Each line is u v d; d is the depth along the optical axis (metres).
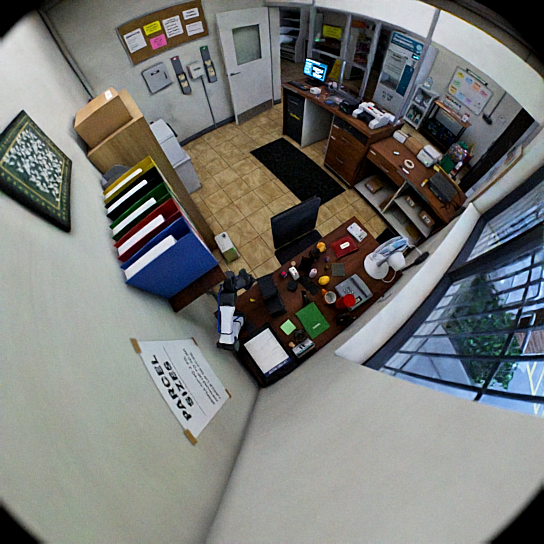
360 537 0.079
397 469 0.154
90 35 0.615
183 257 0.685
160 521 0.129
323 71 1.644
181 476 0.253
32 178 0.256
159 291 0.763
